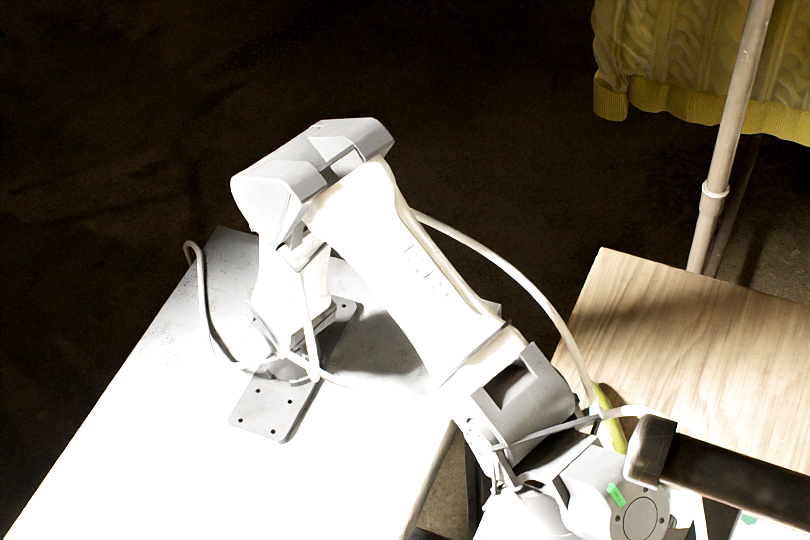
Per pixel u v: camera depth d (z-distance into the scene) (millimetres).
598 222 2392
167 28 2938
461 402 738
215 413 1117
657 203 2418
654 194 2436
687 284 1238
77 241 2449
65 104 2759
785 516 387
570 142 2560
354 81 2749
